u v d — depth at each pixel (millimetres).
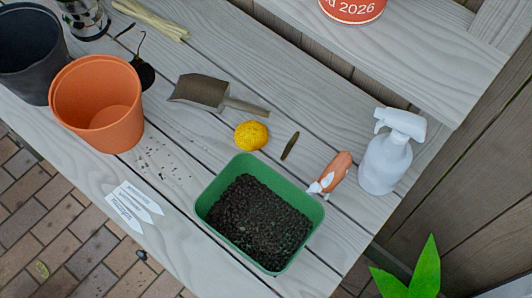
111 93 1092
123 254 1842
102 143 996
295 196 979
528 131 855
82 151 1079
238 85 1156
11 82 1000
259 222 1003
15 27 1088
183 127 1106
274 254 968
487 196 1075
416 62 674
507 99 835
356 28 700
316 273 962
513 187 993
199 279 956
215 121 1113
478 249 1268
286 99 1139
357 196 1033
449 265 1452
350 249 983
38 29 1106
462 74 665
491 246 1214
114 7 1241
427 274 1233
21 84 1012
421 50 683
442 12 713
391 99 1059
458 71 667
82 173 1056
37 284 1793
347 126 1107
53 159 1070
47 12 1052
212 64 1182
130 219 1008
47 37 1123
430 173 1164
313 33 703
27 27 1099
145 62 1157
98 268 1819
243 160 1003
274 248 972
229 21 1180
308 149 1081
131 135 1025
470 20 707
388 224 1537
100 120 1107
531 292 994
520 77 784
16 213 1913
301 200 974
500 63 673
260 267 883
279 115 1120
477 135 954
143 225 1005
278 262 960
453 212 1220
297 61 1102
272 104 1140
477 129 941
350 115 1116
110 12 1254
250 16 1202
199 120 1114
